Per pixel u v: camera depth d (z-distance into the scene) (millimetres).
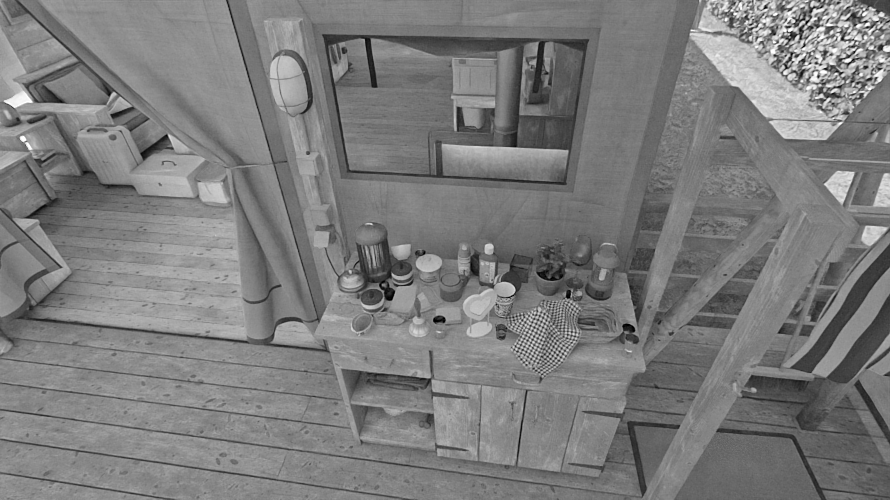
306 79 1569
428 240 2161
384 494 2161
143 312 3083
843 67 4778
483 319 1798
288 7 1610
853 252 2293
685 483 2159
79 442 2390
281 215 2251
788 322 2630
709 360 2694
